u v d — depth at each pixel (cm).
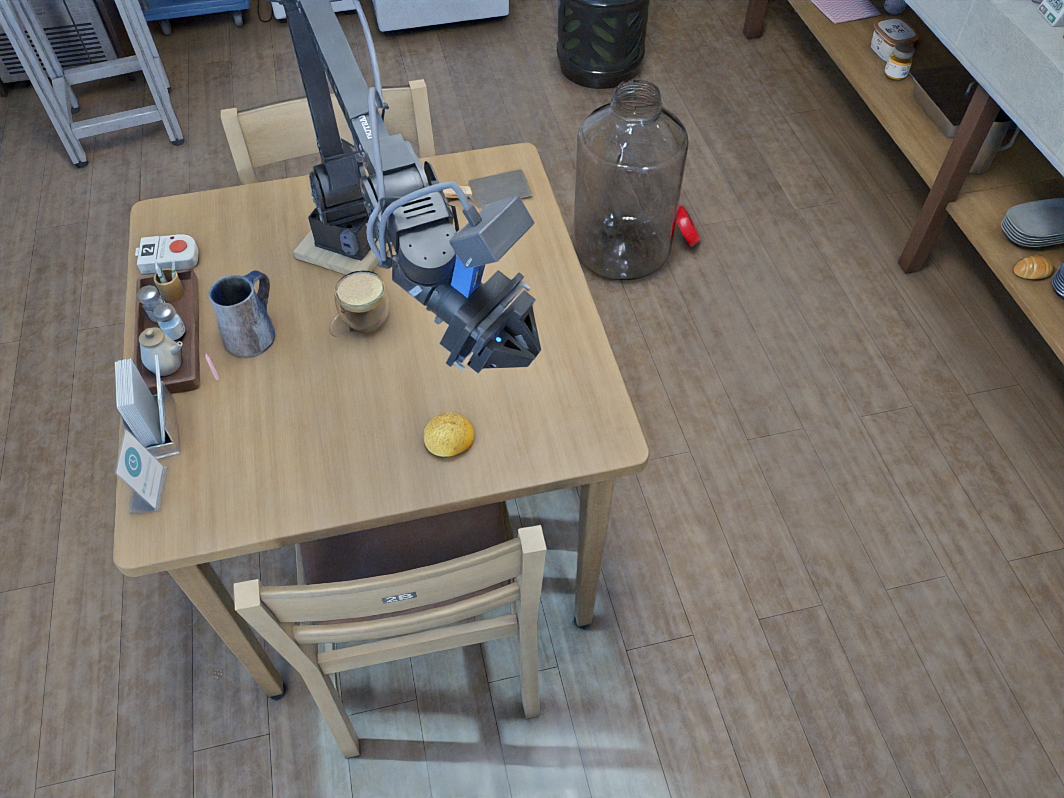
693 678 185.7
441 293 90.6
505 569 120.5
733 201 273.9
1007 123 229.5
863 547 203.6
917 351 238.1
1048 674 185.9
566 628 192.3
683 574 199.7
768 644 190.0
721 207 272.3
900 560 201.6
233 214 165.1
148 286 144.6
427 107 177.7
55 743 178.3
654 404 227.9
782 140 291.5
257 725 180.3
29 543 204.9
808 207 272.1
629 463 132.3
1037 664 187.2
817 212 270.8
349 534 155.9
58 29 293.4
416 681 185.5
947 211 237.3
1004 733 178.8
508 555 115.9
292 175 281.9
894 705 182.2
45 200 275.2
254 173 179.0
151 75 270.9
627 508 209.8
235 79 312.7
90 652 189.4
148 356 137.7
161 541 124.9
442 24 333.1
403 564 152.4
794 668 186.9
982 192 237.0
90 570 200.8
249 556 202.7
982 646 189.6
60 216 270.8
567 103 303.8
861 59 273.7
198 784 173.6
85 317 246.3
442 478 130.9
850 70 270.3
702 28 331.0
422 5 316.2
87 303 249.4
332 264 154.9
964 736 178.5
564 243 160.2
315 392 140.4
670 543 204.3
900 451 219.1
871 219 268.8
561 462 132.4
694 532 206.0
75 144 277.7
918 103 260.3
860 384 231.5
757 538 205.0
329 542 154.9
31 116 300.5
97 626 192.9
